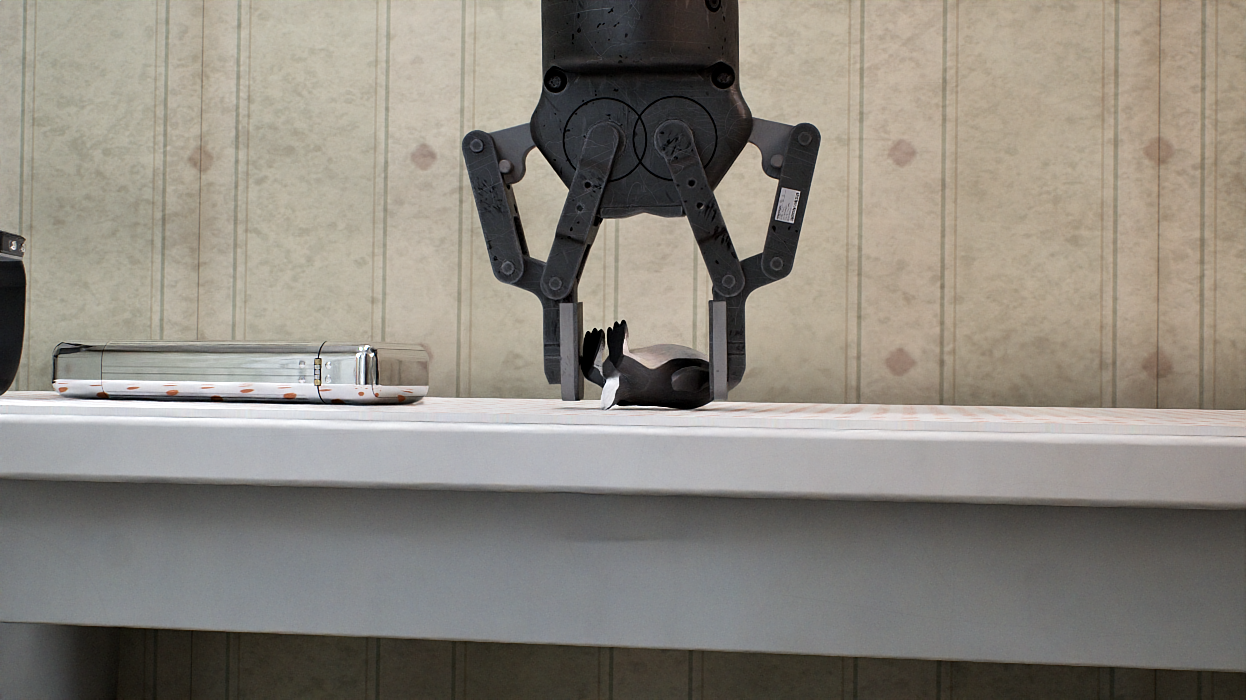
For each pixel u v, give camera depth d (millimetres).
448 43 931
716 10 619
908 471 525
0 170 974
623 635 579
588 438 542
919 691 882
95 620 611
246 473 560
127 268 960
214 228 952
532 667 916
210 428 563
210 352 682
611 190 638
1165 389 865
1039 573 556
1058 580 555
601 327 914
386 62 937
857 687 887
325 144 942
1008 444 520
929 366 885
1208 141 864
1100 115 873
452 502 590
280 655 940
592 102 637
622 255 913
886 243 890
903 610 563
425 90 933
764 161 639
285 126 946
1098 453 516
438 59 932
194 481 564
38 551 615
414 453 551
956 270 883
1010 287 879
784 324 898
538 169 922
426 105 933
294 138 945
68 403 628
